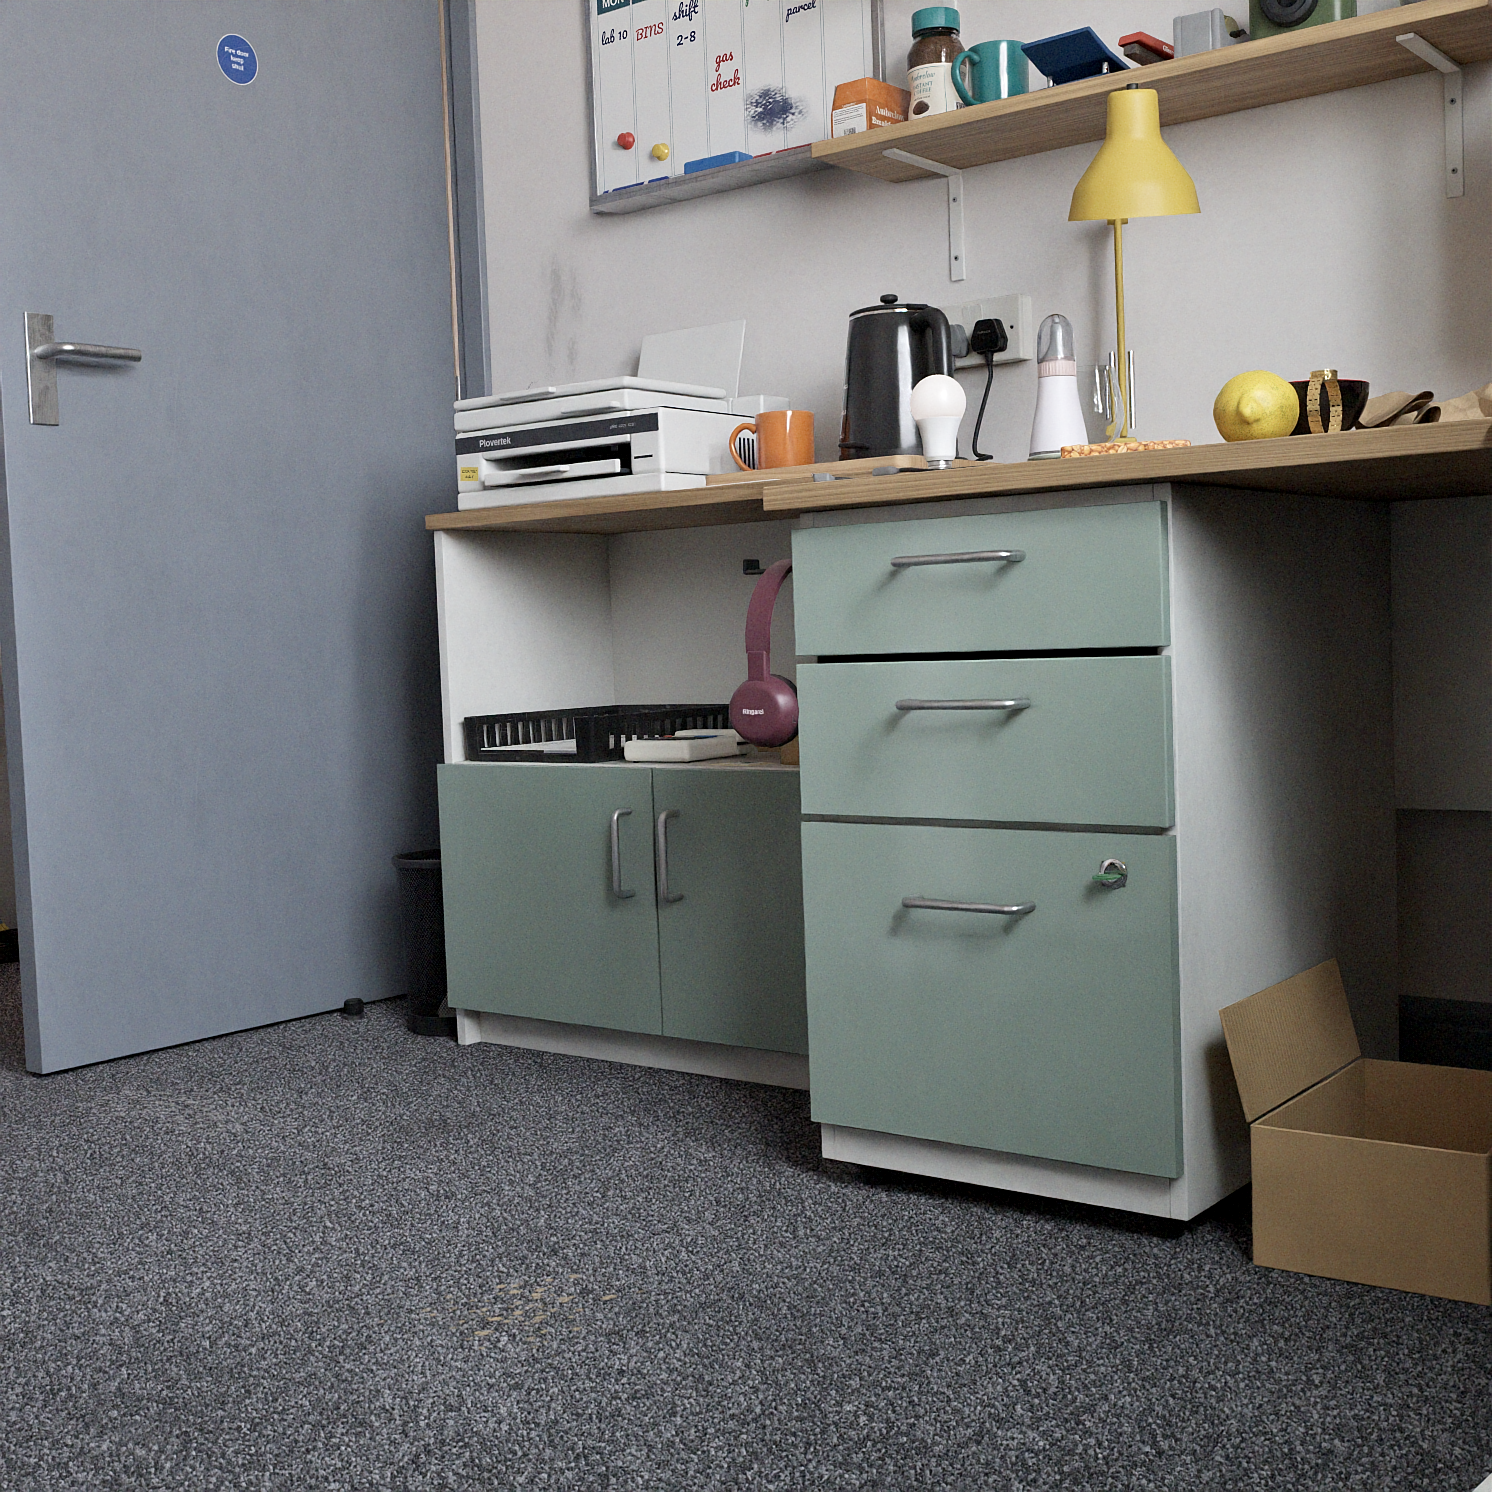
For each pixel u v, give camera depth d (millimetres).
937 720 1844
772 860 2359
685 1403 1443
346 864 3039
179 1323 1655
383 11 3082
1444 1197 1590
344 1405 1462
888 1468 1317
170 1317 1671
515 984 2659
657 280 2931
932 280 2624
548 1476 1322
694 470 2535
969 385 2600
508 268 3127
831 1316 1616
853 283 2706
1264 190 2322
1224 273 2361
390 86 3096
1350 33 2039
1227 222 2354
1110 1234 1805
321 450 2993
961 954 1846
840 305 2723
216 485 2839
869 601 1884
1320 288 2287
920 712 1856
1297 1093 1786
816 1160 2090
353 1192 2037
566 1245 1834
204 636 2825
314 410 2981
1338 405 1737
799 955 2344
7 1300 1725
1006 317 2518
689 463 2525
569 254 3040
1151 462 1653
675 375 2842
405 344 3126
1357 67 2159
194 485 2809
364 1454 1370
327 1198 2016
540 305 3088
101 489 2688
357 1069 2628
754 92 2777
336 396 3015
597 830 2540
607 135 2958
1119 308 2391
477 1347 1570
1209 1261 1715
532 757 2646
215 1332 1630
